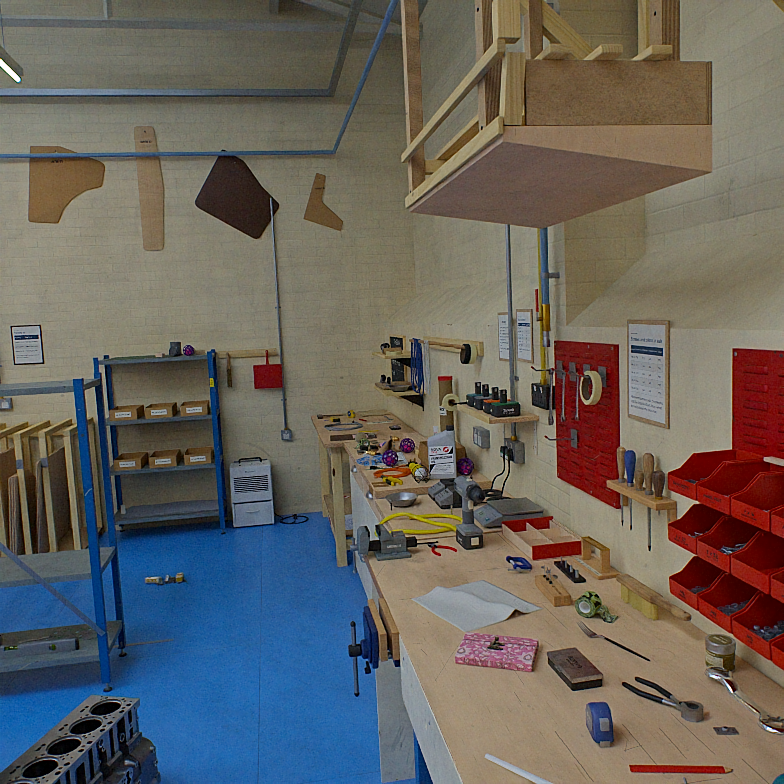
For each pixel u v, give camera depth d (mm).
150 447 6070
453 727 1413
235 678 3459
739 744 1315
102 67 5721
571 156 1448
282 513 6314
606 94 1413
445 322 4186
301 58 5969
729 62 1995
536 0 2245
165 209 5905
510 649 1681
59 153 5663
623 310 2194
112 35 5710
